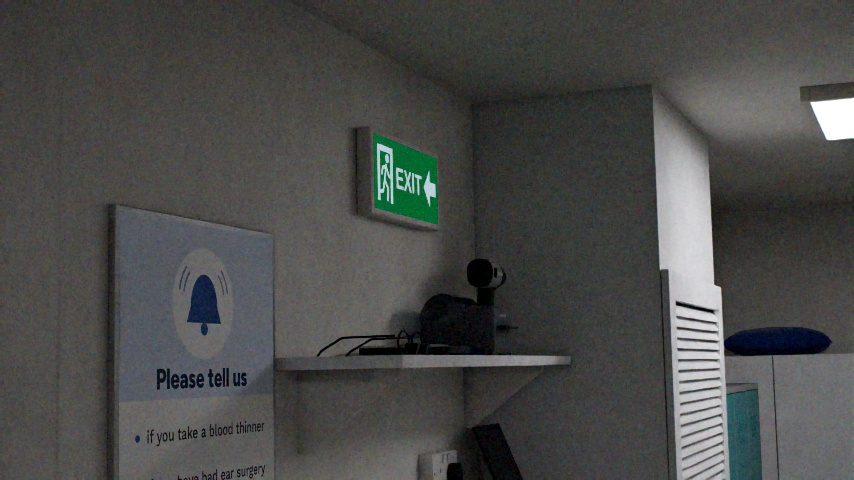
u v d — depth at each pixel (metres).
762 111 3.226
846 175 4.377
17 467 1.551
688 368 3.013
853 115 3.136
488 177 3.022
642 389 2.828
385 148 2.456
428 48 2.522
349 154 2.377
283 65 2.147
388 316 2.505
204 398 1.826
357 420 2.340
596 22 2.355
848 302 5.121
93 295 1.616
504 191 3.002
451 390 2.812
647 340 2.834
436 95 2.835
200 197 1.872
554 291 2.931
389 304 2.514
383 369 2.064
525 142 2.993
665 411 2.804
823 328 5.150
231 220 1.953
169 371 1.746
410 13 2.270
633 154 2.887
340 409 2.088
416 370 2.626
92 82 1.640
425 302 2.697
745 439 3.994
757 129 3.475
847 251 5.141
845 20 2.375
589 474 2.858
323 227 2.255
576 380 2.890
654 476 2.800
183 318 1.787
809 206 5.217
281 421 2.065
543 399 2.917
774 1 2.240
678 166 3.143
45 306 1.557
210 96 1.916
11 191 1.595
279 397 2.064
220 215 1.923
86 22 1.636
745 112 3.234
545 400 2.914
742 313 5.283
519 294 2.963
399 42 2.471
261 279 2.005
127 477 1.640
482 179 3.027
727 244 5.334
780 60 2.682
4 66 1.619
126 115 1.707
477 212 3.024
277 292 2.079
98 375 1.615
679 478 2.807
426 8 2.241
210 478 1.828
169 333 1.751
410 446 2.571
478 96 2.979
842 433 4.632
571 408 2.888
